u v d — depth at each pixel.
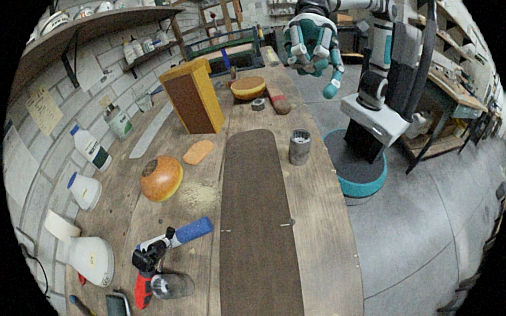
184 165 0.255
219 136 0.291
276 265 0.132
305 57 0.191
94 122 0.334
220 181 0.220
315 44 0.214
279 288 0.114
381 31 0.308
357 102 0.595
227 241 0.158
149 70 0.635
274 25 2.652
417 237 0.564
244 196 0.195
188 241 0.153
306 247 0.140
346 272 0.110
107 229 0.178
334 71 0.204
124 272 0.126
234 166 0.232
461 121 0.611
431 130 0.904
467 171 0.542
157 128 0.371
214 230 0.171
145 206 0.207
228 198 0.197
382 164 0.789
